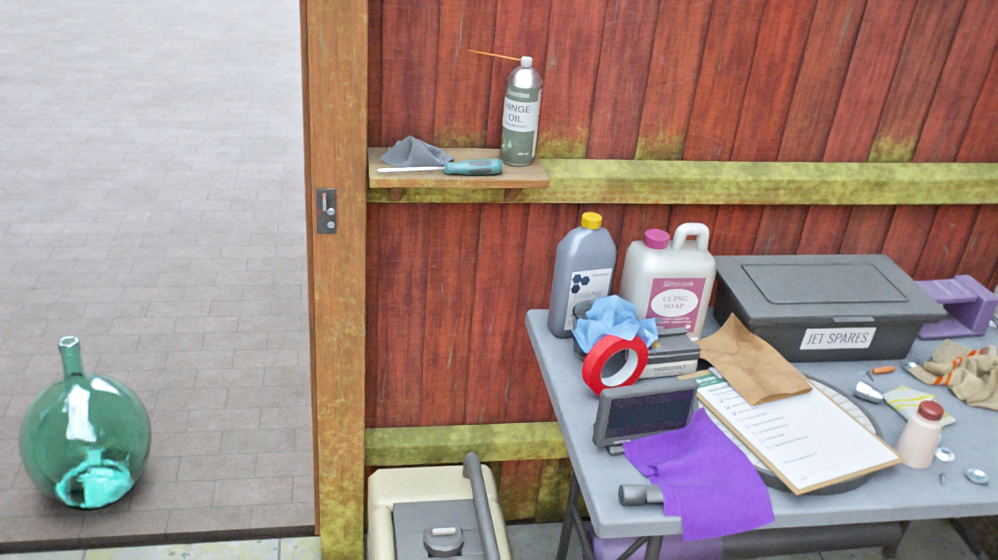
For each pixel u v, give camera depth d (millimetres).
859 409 1612
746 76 1809
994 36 1843
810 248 2043
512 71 1668
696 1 1712
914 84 1869
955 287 1876
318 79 1576
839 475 1445
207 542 2264
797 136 1890
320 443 1993
